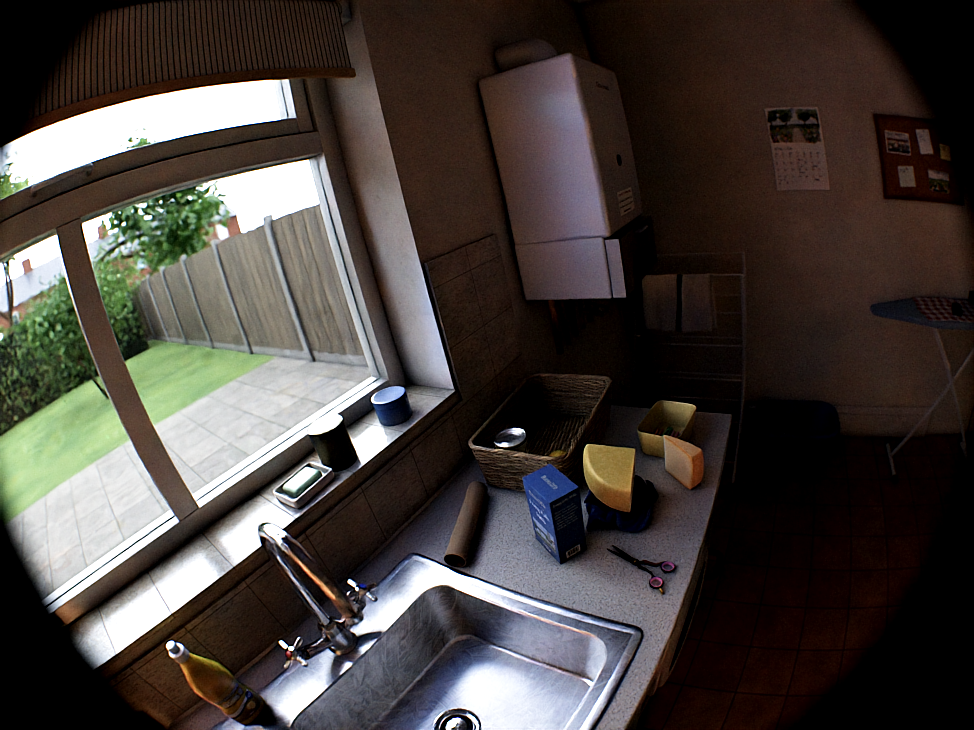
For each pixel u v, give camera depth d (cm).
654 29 164.2
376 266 104.9
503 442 96.2
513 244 128.1
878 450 160.3
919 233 125.9
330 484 78.4
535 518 76.6
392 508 89.0
